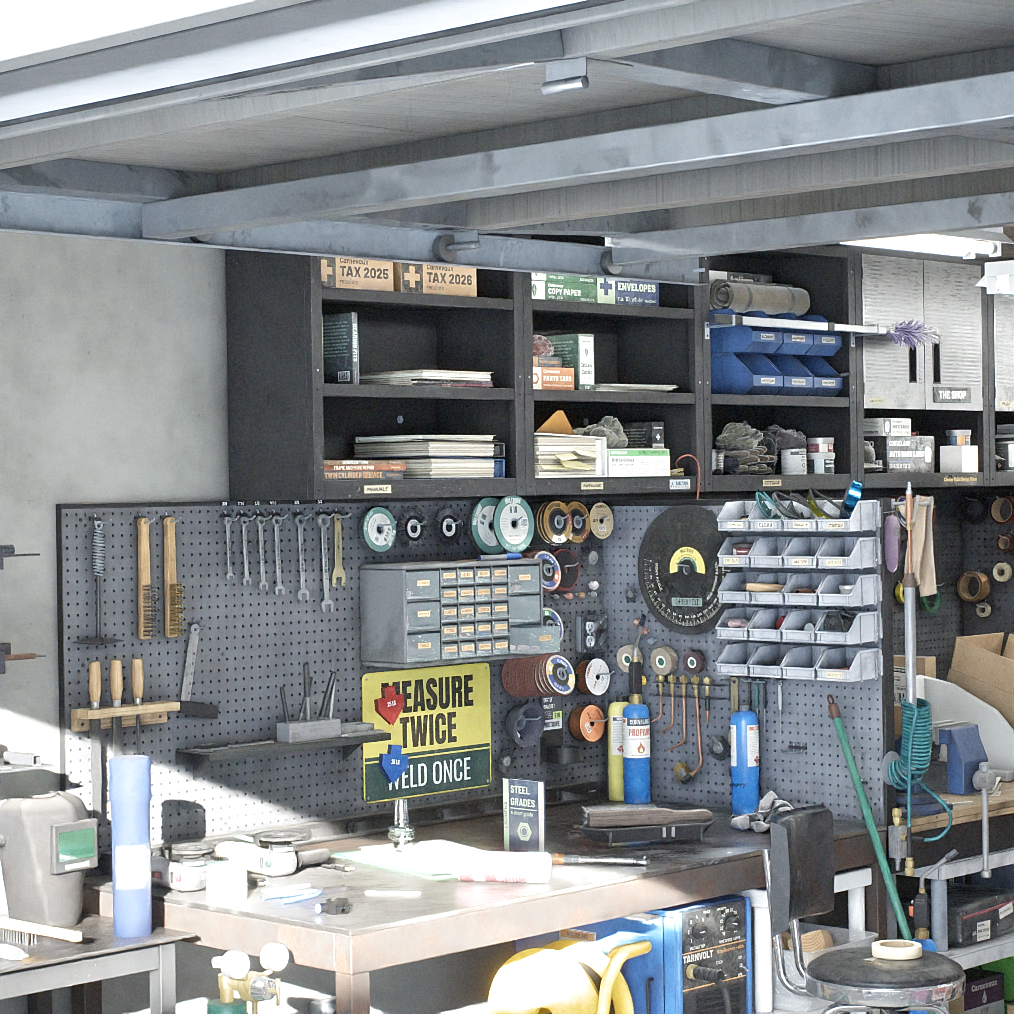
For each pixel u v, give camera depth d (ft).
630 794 21.272
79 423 17.785
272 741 18.746
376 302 18.561
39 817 16.480
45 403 17.567
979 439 24.670
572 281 20.348
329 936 15.587
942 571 25.882
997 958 21.086
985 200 12.429
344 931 15.479
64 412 17.688
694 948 18.145
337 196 10.734
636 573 21.624
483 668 20.750
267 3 4.896
